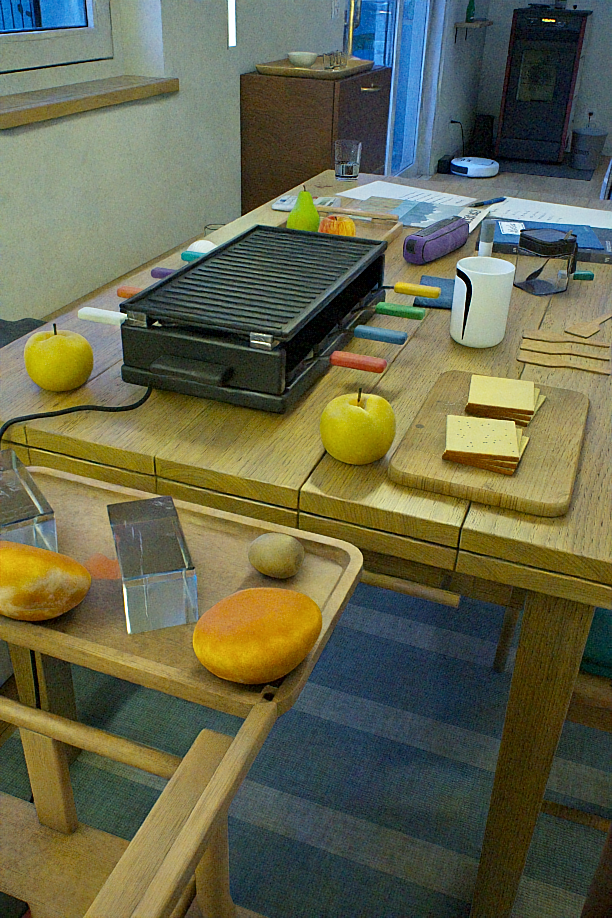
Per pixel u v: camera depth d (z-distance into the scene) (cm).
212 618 64.3
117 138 226.3
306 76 280.9
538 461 94.8
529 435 100.1
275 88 282.8
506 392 106.0
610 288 153.8
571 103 606.0
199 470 95.4
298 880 131.6
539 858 136.1
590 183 582.3
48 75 214.6
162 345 105.8
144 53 240.6
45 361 106.0
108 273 235.6
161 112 244.2
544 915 127.9
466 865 134.7
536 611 93.9
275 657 61.0
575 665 95.5
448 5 537.0
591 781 149.4
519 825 110.8
